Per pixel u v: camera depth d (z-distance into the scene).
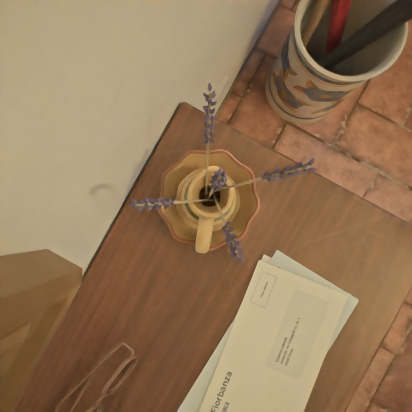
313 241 0.638
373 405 1.441
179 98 0.635
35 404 0.631
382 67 1.009
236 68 1.214
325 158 1.466
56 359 0.633
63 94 0.265
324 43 1.354
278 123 1.469
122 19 0.290
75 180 0.375
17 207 0.288
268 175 0.436
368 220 0.639
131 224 0.639
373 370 1.445
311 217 0.639
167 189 0.619
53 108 0.262
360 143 1.467
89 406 0.631
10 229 0.297
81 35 0.247
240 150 0.642
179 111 0.644
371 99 1.472
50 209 0.353
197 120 0.643
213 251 0.638
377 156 1.466
